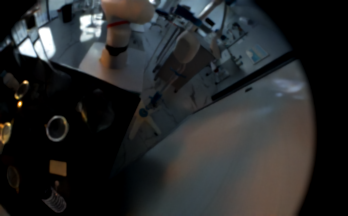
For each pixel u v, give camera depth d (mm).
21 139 169
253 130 230
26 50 681
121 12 197
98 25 1392
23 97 170
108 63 459
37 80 211
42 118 213
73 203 206
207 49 779
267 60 756
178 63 1096
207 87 2065
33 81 203
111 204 428
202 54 851
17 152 155
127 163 1134
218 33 370
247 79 1122
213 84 2246
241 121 334
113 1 158
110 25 262
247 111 350
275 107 181
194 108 1700
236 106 509
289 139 82
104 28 1424
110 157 273
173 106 1526
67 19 1023
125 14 202
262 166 124
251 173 139
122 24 280
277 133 128
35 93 207
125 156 1142
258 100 325
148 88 1433
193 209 179
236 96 683
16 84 153
